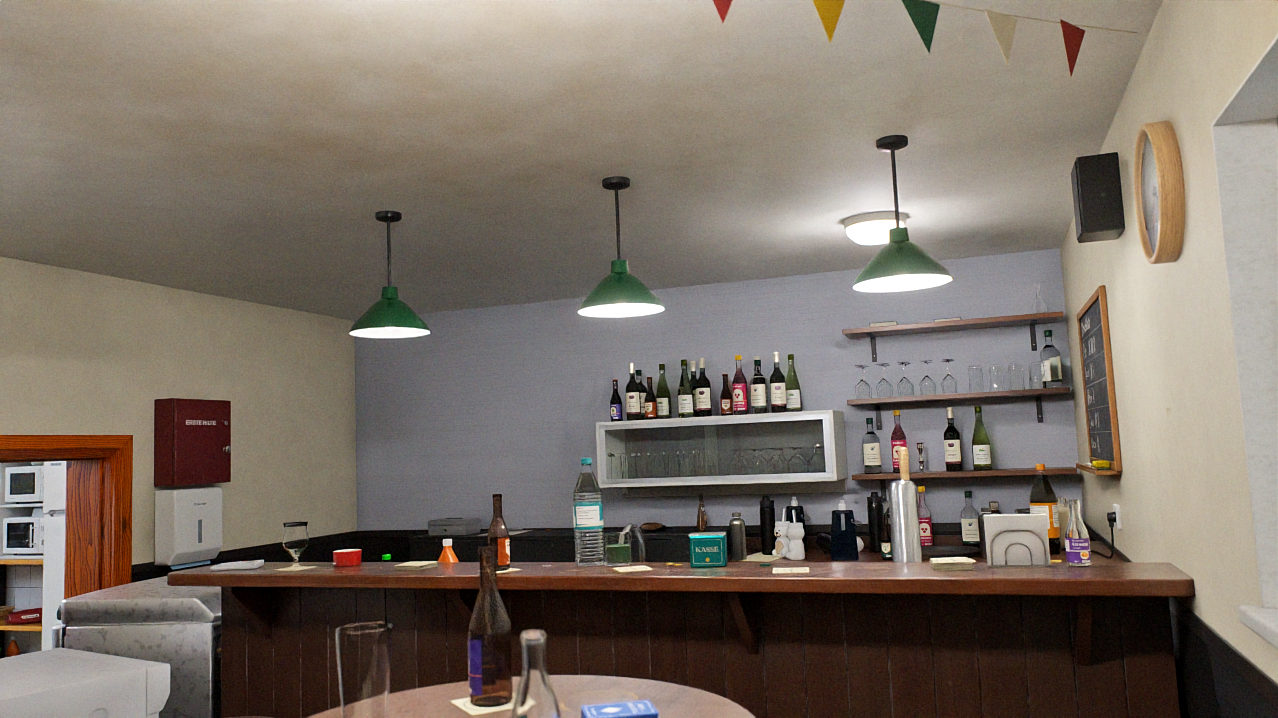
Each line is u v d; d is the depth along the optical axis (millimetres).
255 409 4982
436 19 1876
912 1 1672
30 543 6402
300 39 1939
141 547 4250
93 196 2977
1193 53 1719
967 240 4217
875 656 2484
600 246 4018
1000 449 4500
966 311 4602
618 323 5226
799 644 2553
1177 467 2151
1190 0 1711
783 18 1937
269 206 3179
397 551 5598
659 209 3440
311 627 3097
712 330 5037
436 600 2945
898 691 2457
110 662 2782
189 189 2946
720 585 2419
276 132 2475
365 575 2788
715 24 1952
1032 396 4470
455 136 2565
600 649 2747
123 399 4218
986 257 4590
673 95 2334
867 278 2641
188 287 4536
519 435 5381
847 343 4787
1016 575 2226
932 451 4605
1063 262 4371
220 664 3429
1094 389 3473
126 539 4152
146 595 3505
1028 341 4495
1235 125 1622
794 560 4310
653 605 2703
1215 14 1557
